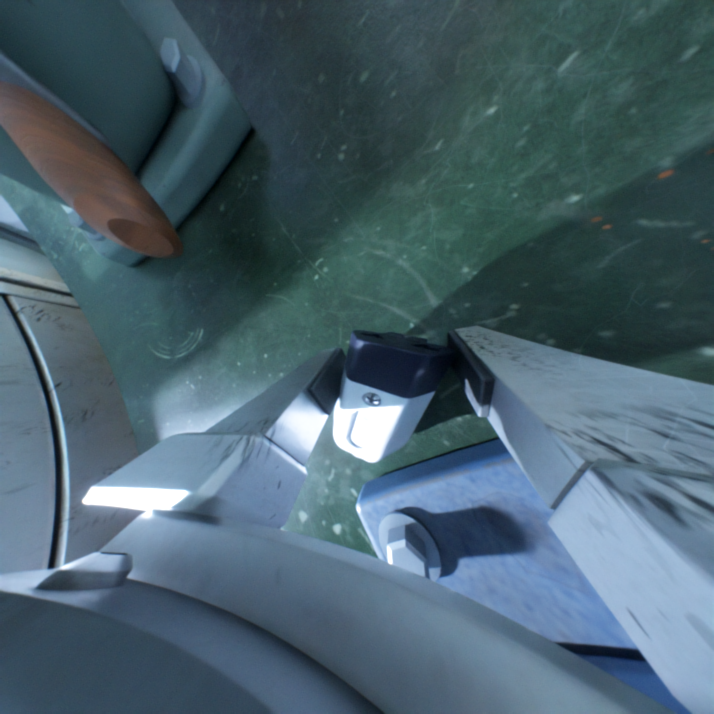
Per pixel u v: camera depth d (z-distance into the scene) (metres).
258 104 0.123
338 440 0.065
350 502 0.086
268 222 0.118
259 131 0.122
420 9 0.096
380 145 0.097
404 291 0.086
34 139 0.077
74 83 0.108
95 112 0.113
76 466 0.152
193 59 0.114
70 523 0.141
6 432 0.145
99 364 0.193
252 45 0.124
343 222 0.101
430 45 0.093
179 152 0.121
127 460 0.166
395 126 0.095
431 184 0.087
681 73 0.070
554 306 0.069
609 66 0.074
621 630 0.051
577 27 0.078
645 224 0.066
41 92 0.096
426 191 0.088
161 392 0.137
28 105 0.082
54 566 0.135
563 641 0.053
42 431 0.152
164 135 0.124
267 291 0.115
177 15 0.120
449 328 0.079
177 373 0.134
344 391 0.056
